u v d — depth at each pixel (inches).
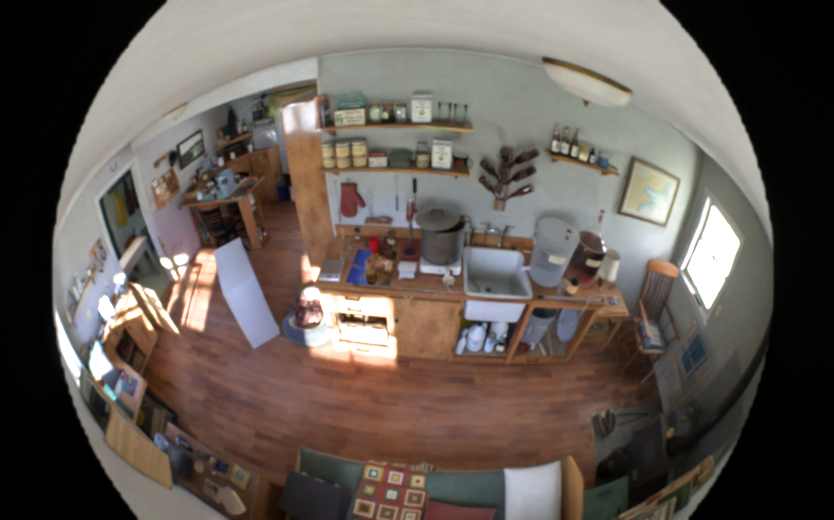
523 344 98.49
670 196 69.62
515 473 55.92
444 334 92.07
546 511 45.93
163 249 115.56
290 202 187.17
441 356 100.27
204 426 75.35
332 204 92.48
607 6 2.01
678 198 69.01
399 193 88.08
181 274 135.12
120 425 17.22
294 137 82.73
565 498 49.15
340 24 10.26
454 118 71.02
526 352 99.85
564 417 84.18
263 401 88.25
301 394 92.21
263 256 145.78
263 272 136.68
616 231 85.33
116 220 109.80
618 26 2.82
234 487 41.29
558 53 15.68
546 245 73.99
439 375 99.80
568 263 78.13
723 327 45.51
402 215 93.08
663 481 48.48
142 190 89.64
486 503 53.83
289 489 48.72
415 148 78.12
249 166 166.14
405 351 100.26
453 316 86.20
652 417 74.31
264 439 77.60
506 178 77.97
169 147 104.08
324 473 59.58
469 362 103.42
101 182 52.16
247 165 164.66
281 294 126.21
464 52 57.27
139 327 83.98
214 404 83.31
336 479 58.66
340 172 84.80
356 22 10.34
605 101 23.16
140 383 56.72
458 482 58.97
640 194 73.43
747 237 29.51
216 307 118.59
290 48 18.59
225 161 155.79
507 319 86.94
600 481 62.00
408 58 60.50
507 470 57.53
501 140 73.31
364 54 60.06
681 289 78.75
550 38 9.39
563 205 83.24
